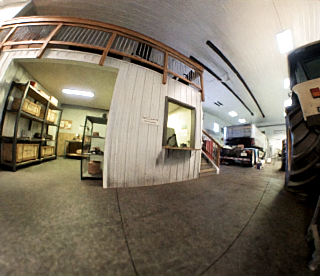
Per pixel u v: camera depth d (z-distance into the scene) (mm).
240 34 2134
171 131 4115
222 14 1658
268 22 1125
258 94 5467
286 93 3965
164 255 527
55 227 502
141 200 1454
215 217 1005
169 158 2434
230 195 1581
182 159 2630
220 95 7119
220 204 1311
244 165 4798
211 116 11782
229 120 12889
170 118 4570
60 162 2658
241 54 3029
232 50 3016
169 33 2895
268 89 4526
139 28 2681
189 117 3404
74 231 566
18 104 1067
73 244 432
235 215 964
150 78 2269
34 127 2032
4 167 823
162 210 1221
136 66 2099
